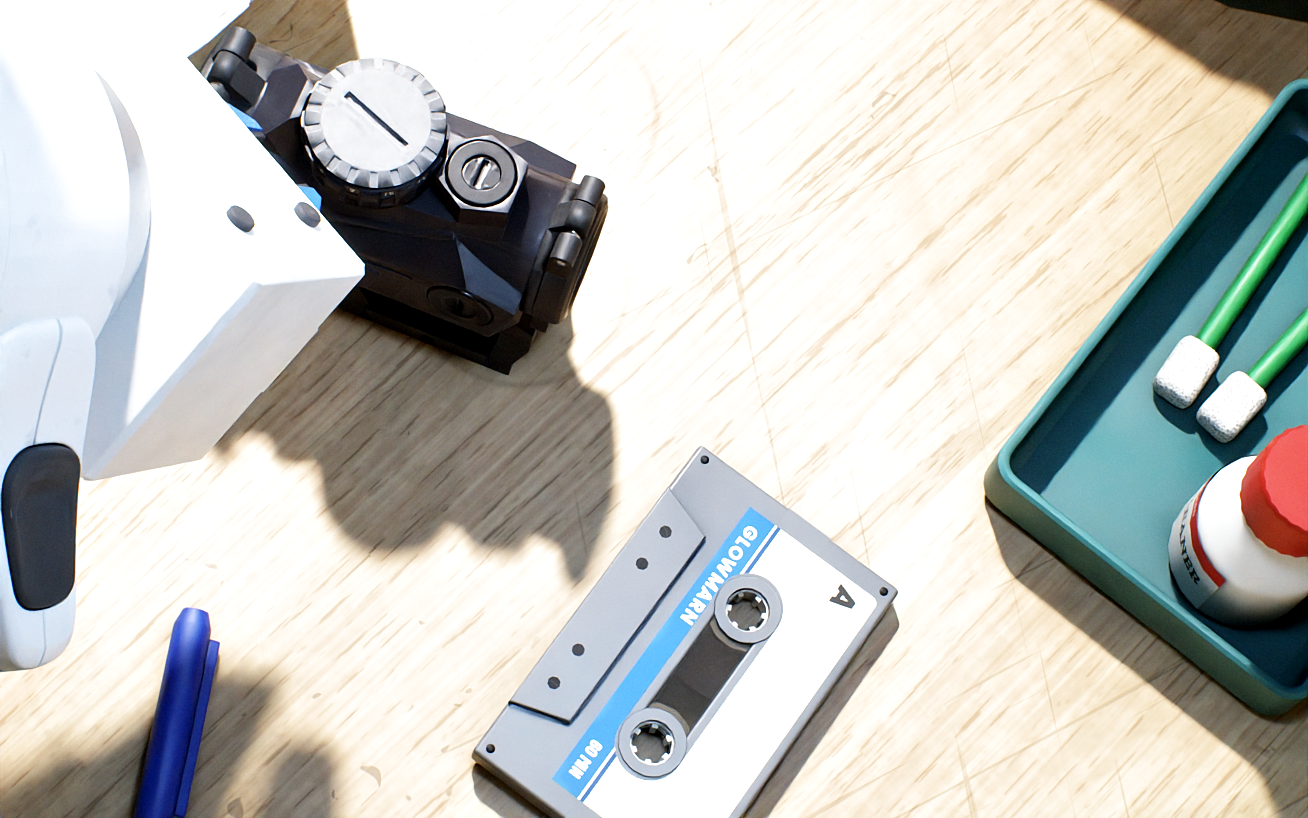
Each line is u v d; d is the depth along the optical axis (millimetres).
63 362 564
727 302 822
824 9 856
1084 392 822
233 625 776
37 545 570
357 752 769
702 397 812
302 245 618
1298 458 750
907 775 785
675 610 781
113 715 765
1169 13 869
